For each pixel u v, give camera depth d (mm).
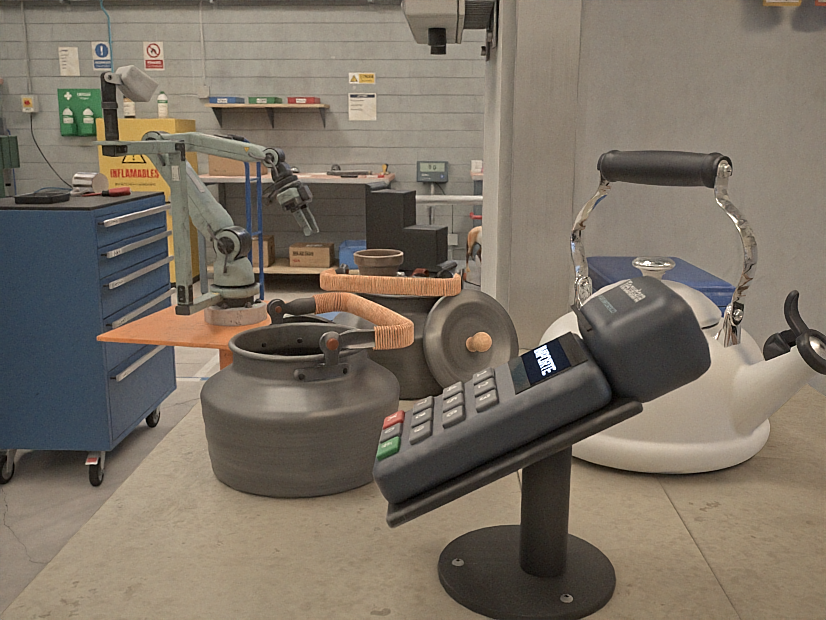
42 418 2707
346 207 6439
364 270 1869
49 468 2910
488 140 1236
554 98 925
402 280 774
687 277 1031
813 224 1310
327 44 6182
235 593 466
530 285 972
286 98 6281
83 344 2646
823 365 562
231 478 595
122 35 6230
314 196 6432
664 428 607
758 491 600
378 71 6209
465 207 6401
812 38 1250
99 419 2700
